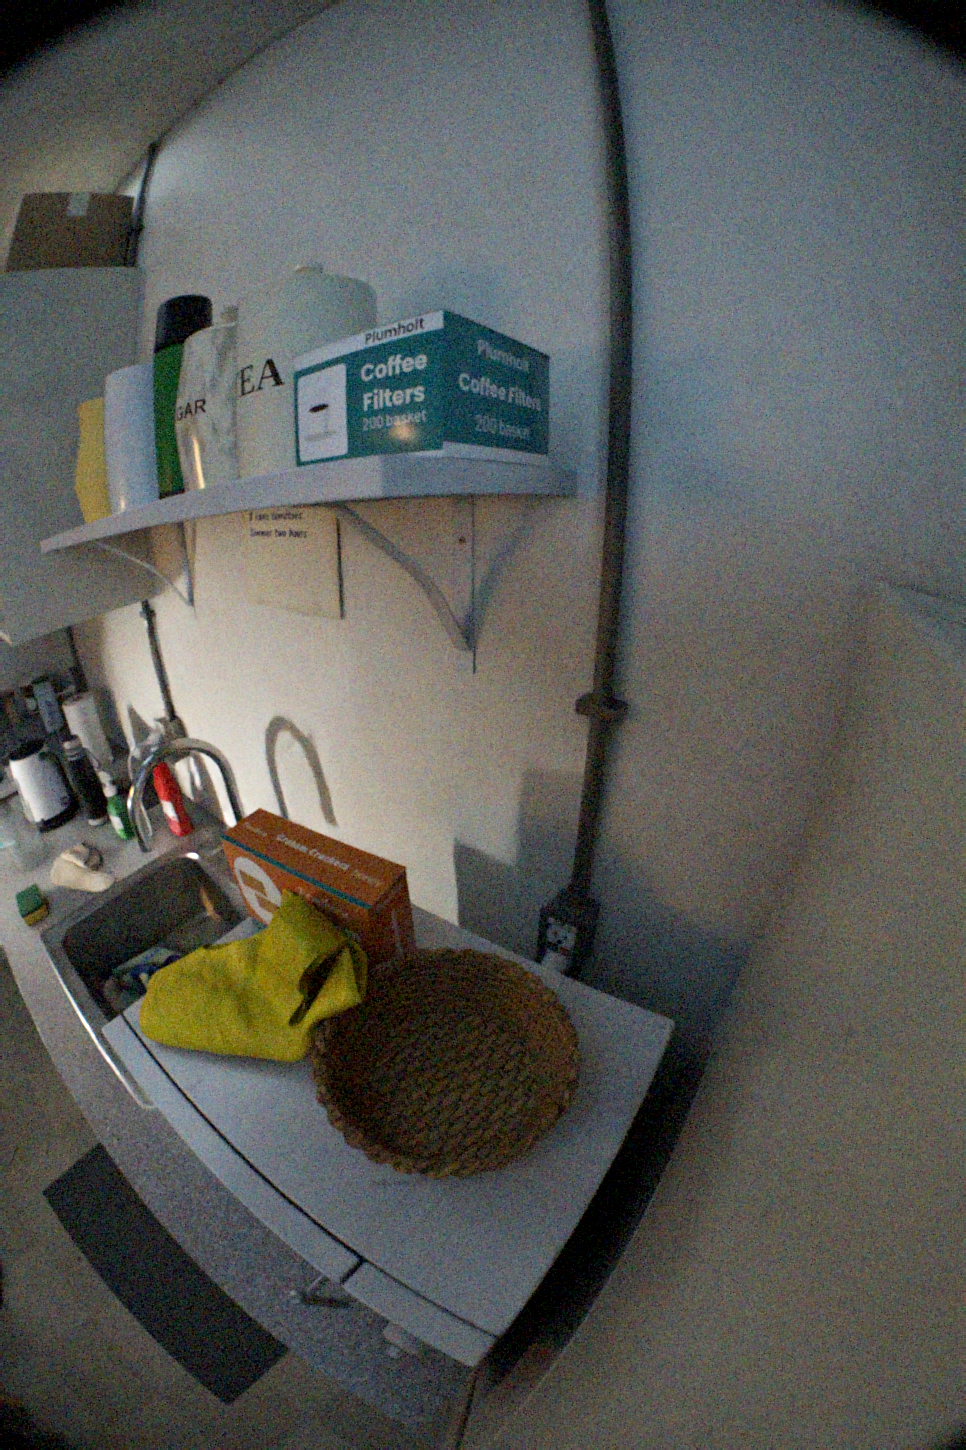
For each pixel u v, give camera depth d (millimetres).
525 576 466
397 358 239
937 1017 75
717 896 495
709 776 449
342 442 284
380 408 259
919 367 212
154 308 572
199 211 430
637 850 527
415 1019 428
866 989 125
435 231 335
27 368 463
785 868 440
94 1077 528
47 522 629
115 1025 382
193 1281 707
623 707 456
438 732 612
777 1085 170
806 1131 114
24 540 601
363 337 242
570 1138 331
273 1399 437
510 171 270
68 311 467
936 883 102
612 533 384
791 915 308
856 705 281
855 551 305
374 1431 404
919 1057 74
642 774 487
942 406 216
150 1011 376
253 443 332
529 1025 400
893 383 230
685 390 319
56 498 627
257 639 743
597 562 423
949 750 115
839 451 279
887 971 114
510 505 442
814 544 321
